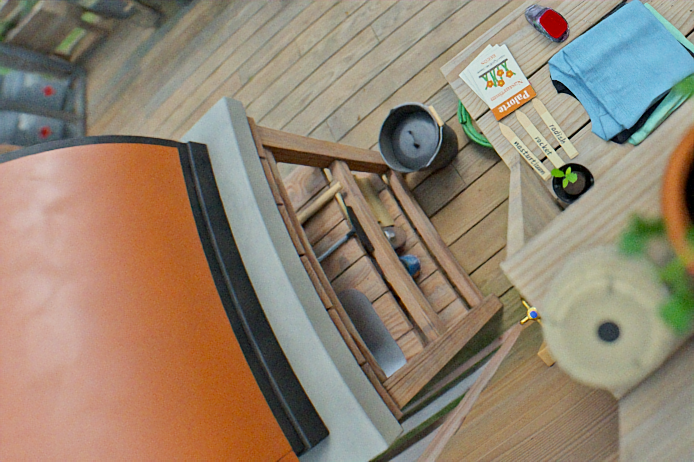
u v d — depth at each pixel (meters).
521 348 0.749
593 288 0.160
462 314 1.036
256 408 0.311
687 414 0.135
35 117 1.052
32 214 0.224
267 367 0.369
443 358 0.691
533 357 0.613
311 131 1.398
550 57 0.622
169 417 0.220
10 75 1.001
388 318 0.758
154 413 0.211
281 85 1.478
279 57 1.536
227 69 1.501
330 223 0.846
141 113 1.370
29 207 0.225
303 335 0.432
